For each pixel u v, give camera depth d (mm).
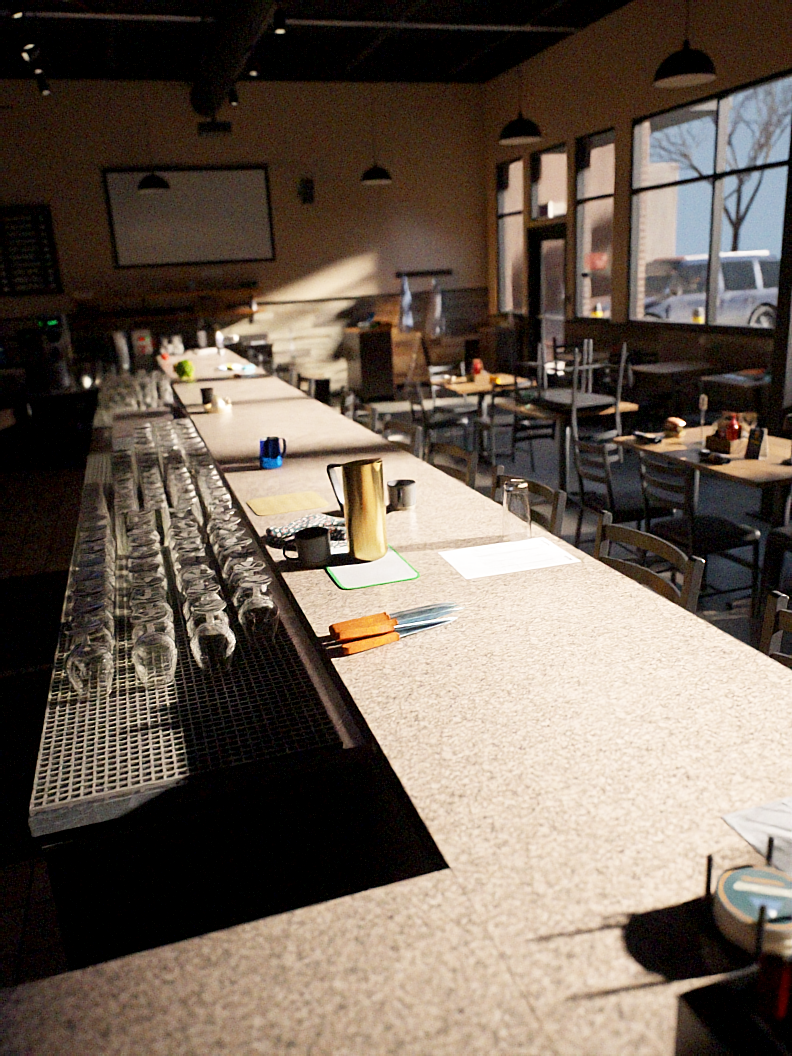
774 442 4592
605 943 887
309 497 2737
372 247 12206
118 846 1433
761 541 5275
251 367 6767
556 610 1744
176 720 1611
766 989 684
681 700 1363
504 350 11953
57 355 8354
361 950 897
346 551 2182
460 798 1144
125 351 8699
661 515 4568
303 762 1484
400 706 1395
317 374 12442
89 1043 805
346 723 1588
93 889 1440
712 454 4241
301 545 2065
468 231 12582
